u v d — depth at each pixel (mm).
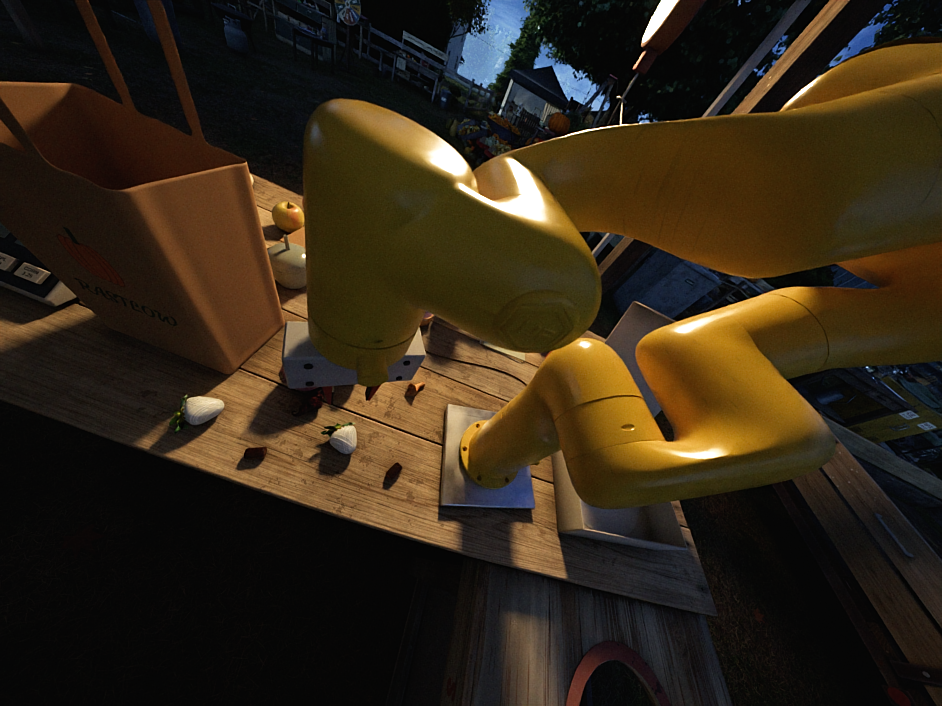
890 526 947
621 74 6414
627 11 4590
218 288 310
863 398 3416
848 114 92
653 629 425
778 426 161
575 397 237
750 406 174
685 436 199
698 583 471
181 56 3050
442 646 620
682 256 168
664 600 427
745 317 212
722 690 401
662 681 380
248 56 4153
